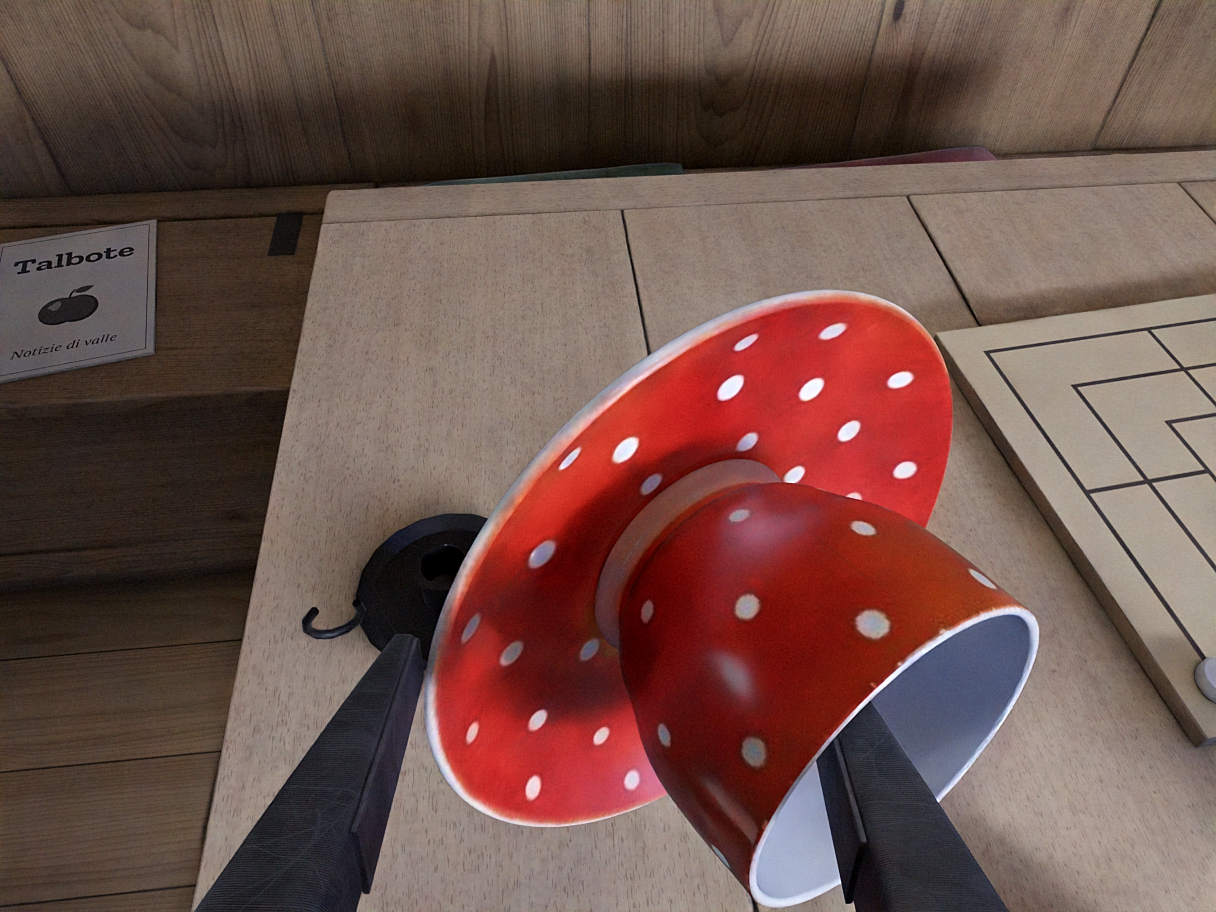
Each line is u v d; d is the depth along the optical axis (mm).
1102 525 508
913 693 216
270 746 428
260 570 494
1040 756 431
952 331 617
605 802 240
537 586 191
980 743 204
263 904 121
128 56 1126
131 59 1129
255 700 443
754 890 166
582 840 402
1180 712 440
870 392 219
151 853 1109
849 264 685
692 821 176
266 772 420
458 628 170
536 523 177
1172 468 537
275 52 1142
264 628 470
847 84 1260
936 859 129
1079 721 443
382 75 1179
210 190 1262
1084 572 497
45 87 1144
